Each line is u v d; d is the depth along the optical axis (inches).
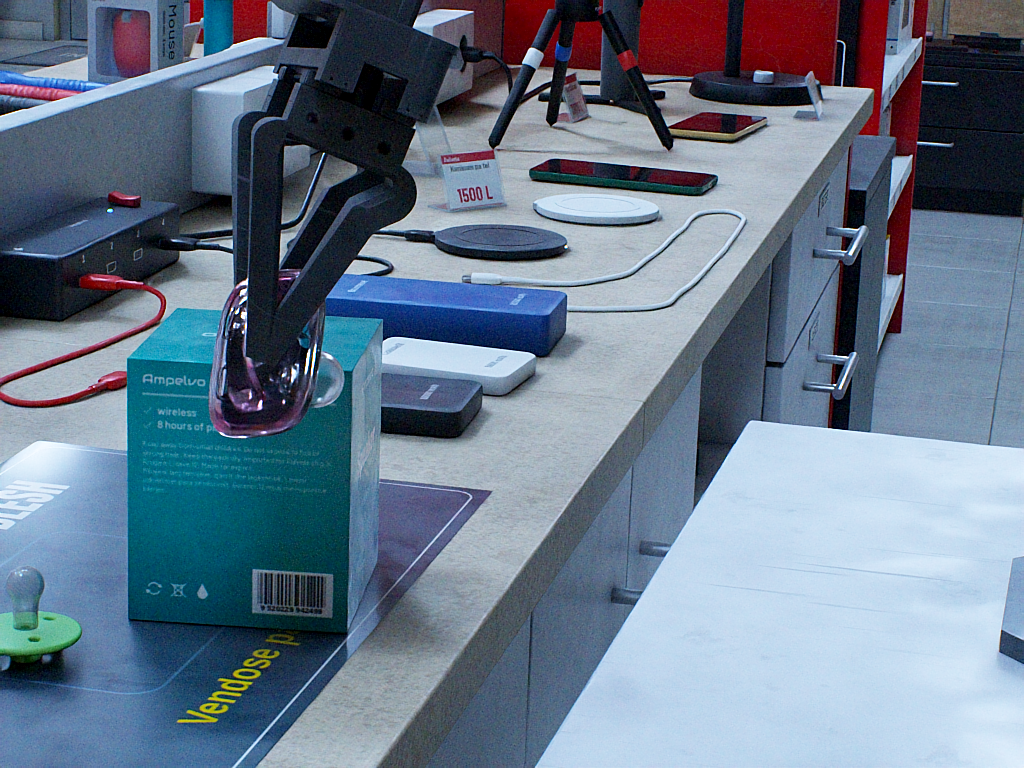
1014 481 41.77
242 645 35.99
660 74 107.68
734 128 89.10
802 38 105.70
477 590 38.83
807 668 32.56
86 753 31.87
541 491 44.33
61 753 31.84
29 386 50.34
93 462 45.04
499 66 107.43
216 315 38.72
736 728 30.41
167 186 68.50
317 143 27.85
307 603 36.53
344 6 26.54
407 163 80.65
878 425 181.93
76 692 33.94
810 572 36.53
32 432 46.93
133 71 92.71
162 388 35.84
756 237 69.87
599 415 49.75
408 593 38.57
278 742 32.50
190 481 36.18
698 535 38.12
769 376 87.13
